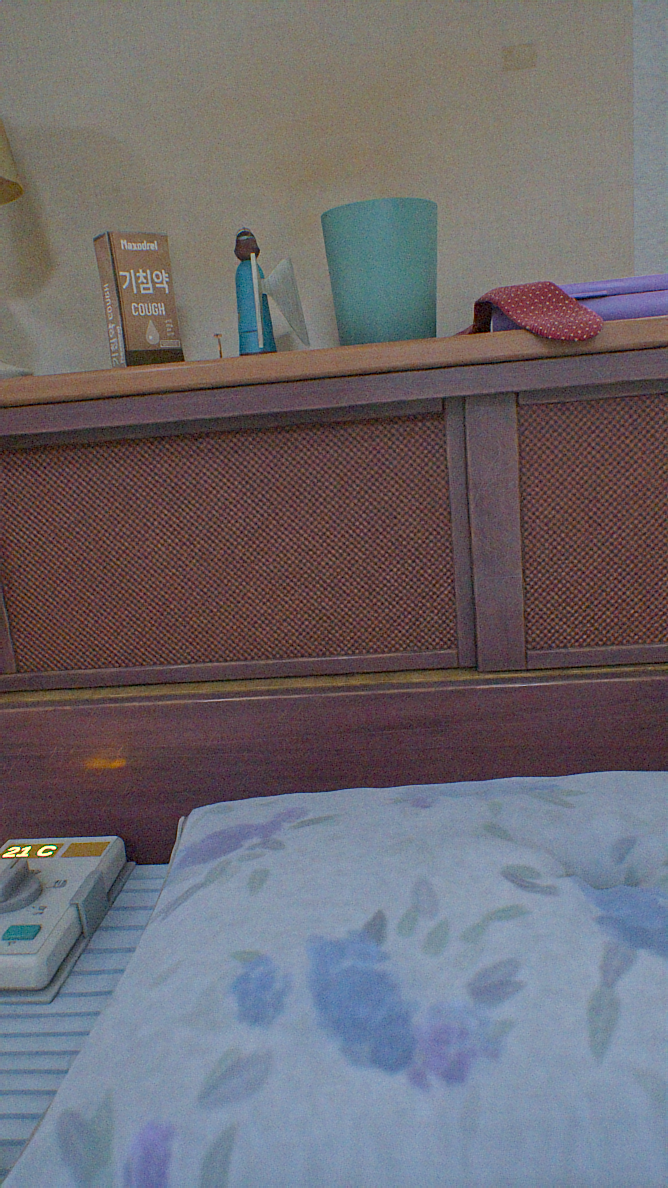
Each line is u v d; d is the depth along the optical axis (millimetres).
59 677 825
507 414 709
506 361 677
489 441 716
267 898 493
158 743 790
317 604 787
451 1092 374
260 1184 367
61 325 935
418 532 761
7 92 879
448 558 765
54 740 799
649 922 442
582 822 552
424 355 673
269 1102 381
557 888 472
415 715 759
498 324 718
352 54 842
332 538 770
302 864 523
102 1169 372
